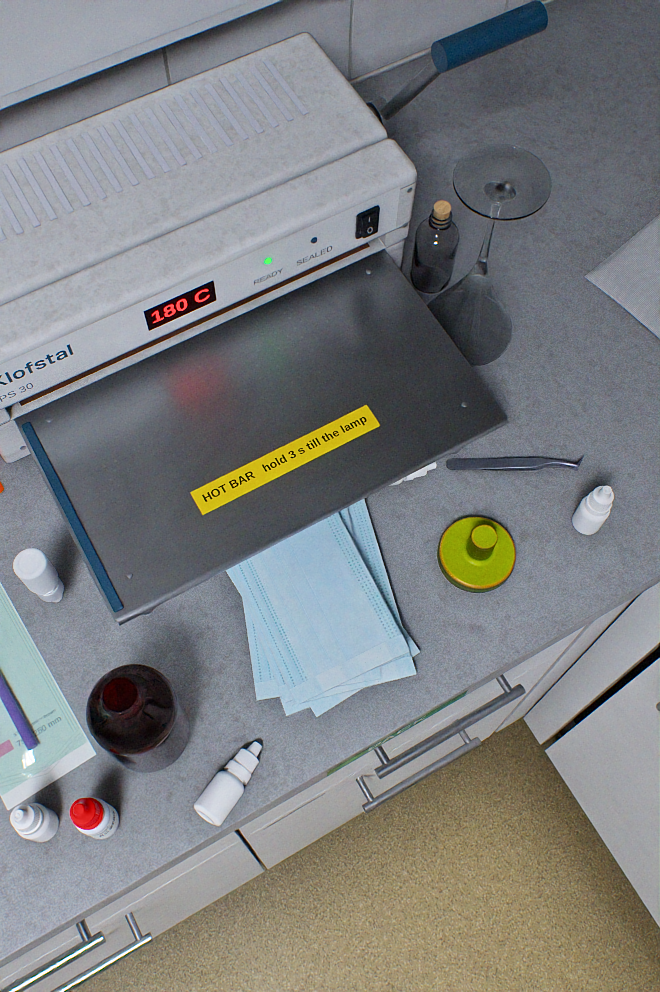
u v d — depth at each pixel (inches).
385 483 29.92
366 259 33.41
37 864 28.05
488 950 59.69
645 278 36.70
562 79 41.06
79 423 30.68
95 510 29.44
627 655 43.18
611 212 38.12
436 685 30.29
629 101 40.57
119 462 30.12
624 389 34.78
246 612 30.41
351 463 30.16
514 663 31.21
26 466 33.35
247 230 29.48
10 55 29.62
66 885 27.82
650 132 39.86
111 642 30.79
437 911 60.58
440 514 32.71
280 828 43.13
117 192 30.01
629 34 42.20
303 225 29.86
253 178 30.32
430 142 39.56
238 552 28.91
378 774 32.73
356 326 32.27
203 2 31.61
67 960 30.34
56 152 30.65
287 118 31.31
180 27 31.95
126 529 29.19
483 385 31.36
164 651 30.68
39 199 29.86
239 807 28.74
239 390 31.22
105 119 31.30
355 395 31.17
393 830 62.55
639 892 56.91
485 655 30.70
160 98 31.69
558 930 60.18
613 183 38.73
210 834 28.42
